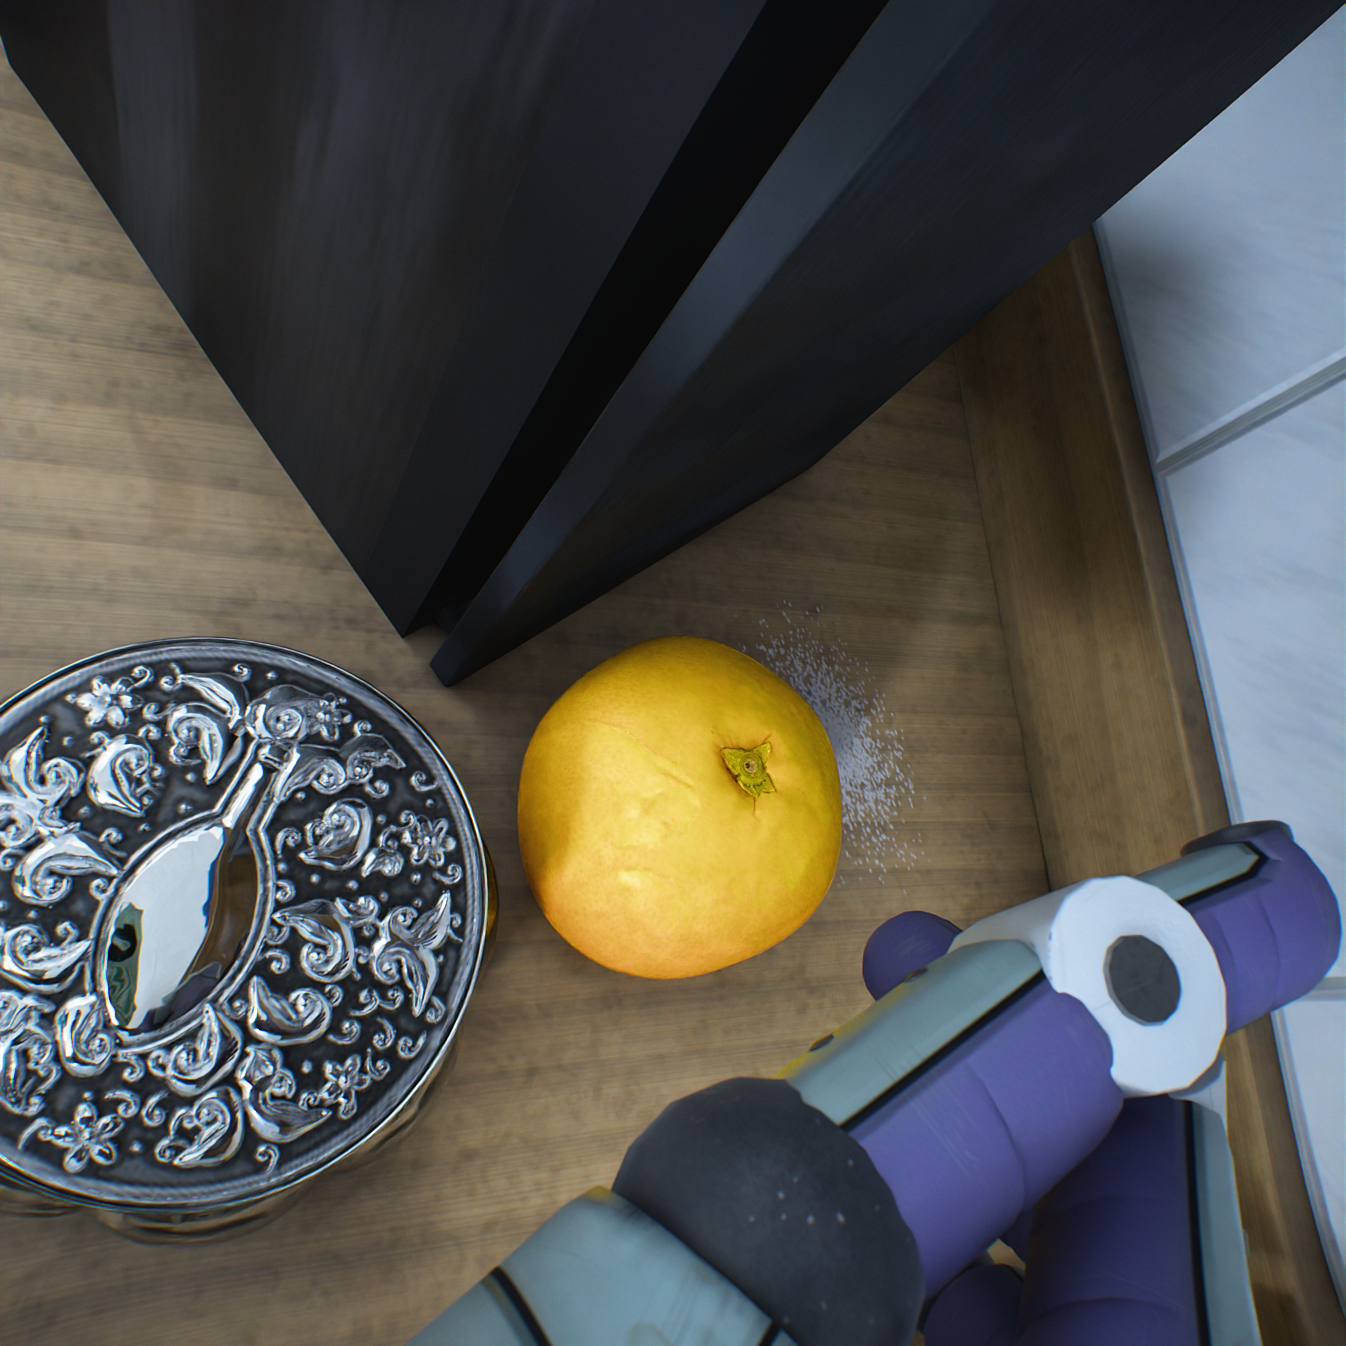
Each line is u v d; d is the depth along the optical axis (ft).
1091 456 1.038
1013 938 0.276
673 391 0.441
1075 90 0.396
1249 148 0.927
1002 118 0.370
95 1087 0.477
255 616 0.818
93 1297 0.653
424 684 0.858
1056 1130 0.239
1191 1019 0.262
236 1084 0.501
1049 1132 0.238
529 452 0.598
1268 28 0.516
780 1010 0.908
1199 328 0.974
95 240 0.849
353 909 0.539
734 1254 0.204
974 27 0.274
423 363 0.591
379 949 0.540
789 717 0.733
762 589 1.030
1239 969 0.278
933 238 0.478
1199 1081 0.306
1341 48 0.860
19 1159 0.463
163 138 0.704
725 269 0.384
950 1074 0.237
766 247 0.364
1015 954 0.261
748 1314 0.194
